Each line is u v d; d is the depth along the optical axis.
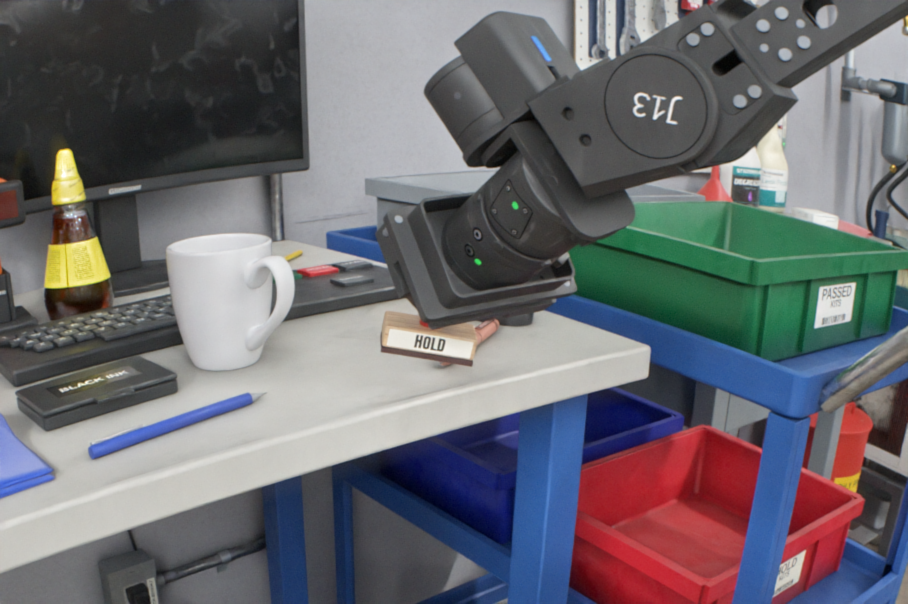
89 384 0.653
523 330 0.795
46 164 0.870
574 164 0.365
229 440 0.589
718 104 0.318
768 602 0.816
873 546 2.250
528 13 1.252
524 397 0.701
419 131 1.262
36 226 1.021
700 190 1.526
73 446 0.594
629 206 0.406
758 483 0.758
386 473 1.346
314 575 1.558
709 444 1.250
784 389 0.698
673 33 0.313
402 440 0.650
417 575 1.703
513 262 0.450
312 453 0.610
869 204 2.020
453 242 0.472
